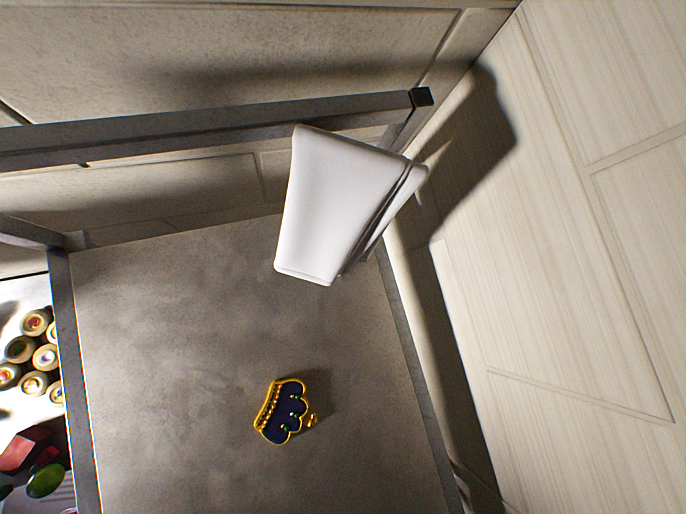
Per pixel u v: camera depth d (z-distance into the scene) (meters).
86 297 0.378
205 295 0.408
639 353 0.236
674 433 0.225
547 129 0.273
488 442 0.460
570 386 0.301
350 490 0.397
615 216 0.234
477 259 0.402
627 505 0.269
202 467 0.368
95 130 0.215
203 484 0.364
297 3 0.231
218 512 0.362
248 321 0.413
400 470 0.415
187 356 0.389
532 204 0.303
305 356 0.420
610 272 0.245
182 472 0.362
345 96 0.266
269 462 0.384
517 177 0.315
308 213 0.315
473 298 0.427
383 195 0.277
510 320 0.364
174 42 0.238
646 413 0.239
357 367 0.431
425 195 0.500
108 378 0.366
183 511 0.355
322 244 0.357
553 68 0.258
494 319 0.392
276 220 0.451
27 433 0.634
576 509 0.324
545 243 0.297
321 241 0.353
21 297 0.712
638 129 0.210
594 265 0.256
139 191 0.462
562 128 0.262
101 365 0.367
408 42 0.293
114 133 0.218
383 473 0.410
